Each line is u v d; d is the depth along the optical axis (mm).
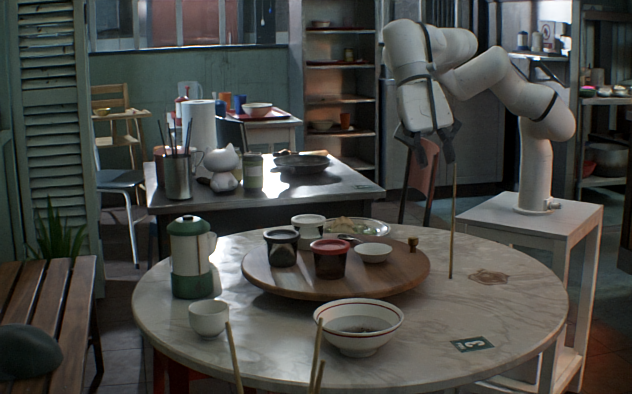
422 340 1123
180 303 1292
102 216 4781
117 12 6907
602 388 2351
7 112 2904
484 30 5432
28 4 3021
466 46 1635
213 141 2583
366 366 1041
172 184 2059
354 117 5317
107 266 3761
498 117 5056
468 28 5516
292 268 1335
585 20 5732
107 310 3161
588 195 5160
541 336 1117
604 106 5858
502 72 1736
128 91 4890
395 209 4852
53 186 3156
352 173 2400
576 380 2204
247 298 1315
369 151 5122
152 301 1301
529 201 1983
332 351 1093
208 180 2245
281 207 2131
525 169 1974
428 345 1104
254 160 2125
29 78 3121
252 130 3710
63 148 3070
